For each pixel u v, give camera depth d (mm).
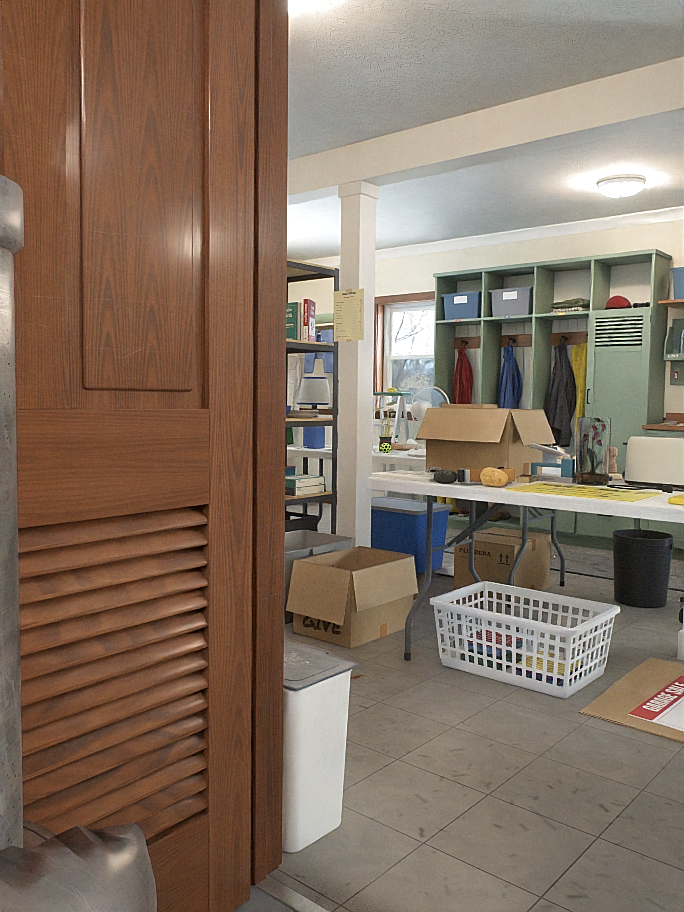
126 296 1303
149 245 1333
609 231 5821
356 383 4267
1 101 1120
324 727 1839
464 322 6391
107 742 1323
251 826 1677
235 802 1567
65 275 1209
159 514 1404
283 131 1634
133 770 1377
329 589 3318
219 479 1485
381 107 3661
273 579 1686
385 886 1689
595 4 2685
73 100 1216
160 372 1366
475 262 6577
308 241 6827
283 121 1632
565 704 2716
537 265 5833
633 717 2586
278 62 1612
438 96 3519
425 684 2888
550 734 2470
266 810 1695
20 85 1135
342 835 1884
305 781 1804
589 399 5617
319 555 3605
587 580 4600
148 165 1323
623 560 4037
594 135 3425
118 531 1318
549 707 2687
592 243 5910
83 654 1281
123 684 1352
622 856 1812
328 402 4888
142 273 1325
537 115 3491
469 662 3006
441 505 4886
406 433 6897
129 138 1290
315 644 3339
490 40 2964
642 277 5660
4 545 334
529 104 3514
